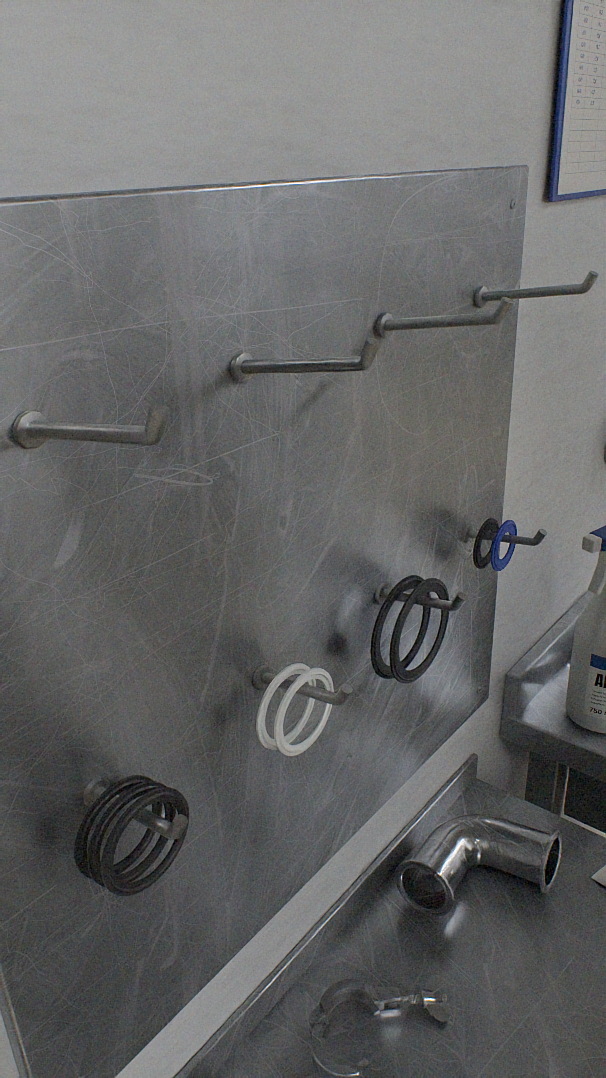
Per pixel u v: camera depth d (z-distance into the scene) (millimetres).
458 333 674
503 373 758
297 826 667
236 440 495
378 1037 702
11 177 362
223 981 667
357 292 553
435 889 838
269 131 476
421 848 834
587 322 930
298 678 540
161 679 496
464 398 710
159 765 514
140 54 397
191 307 441
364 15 514
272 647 578
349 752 705
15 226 352
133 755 493
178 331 438
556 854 850
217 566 510
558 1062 677
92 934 504
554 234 807
